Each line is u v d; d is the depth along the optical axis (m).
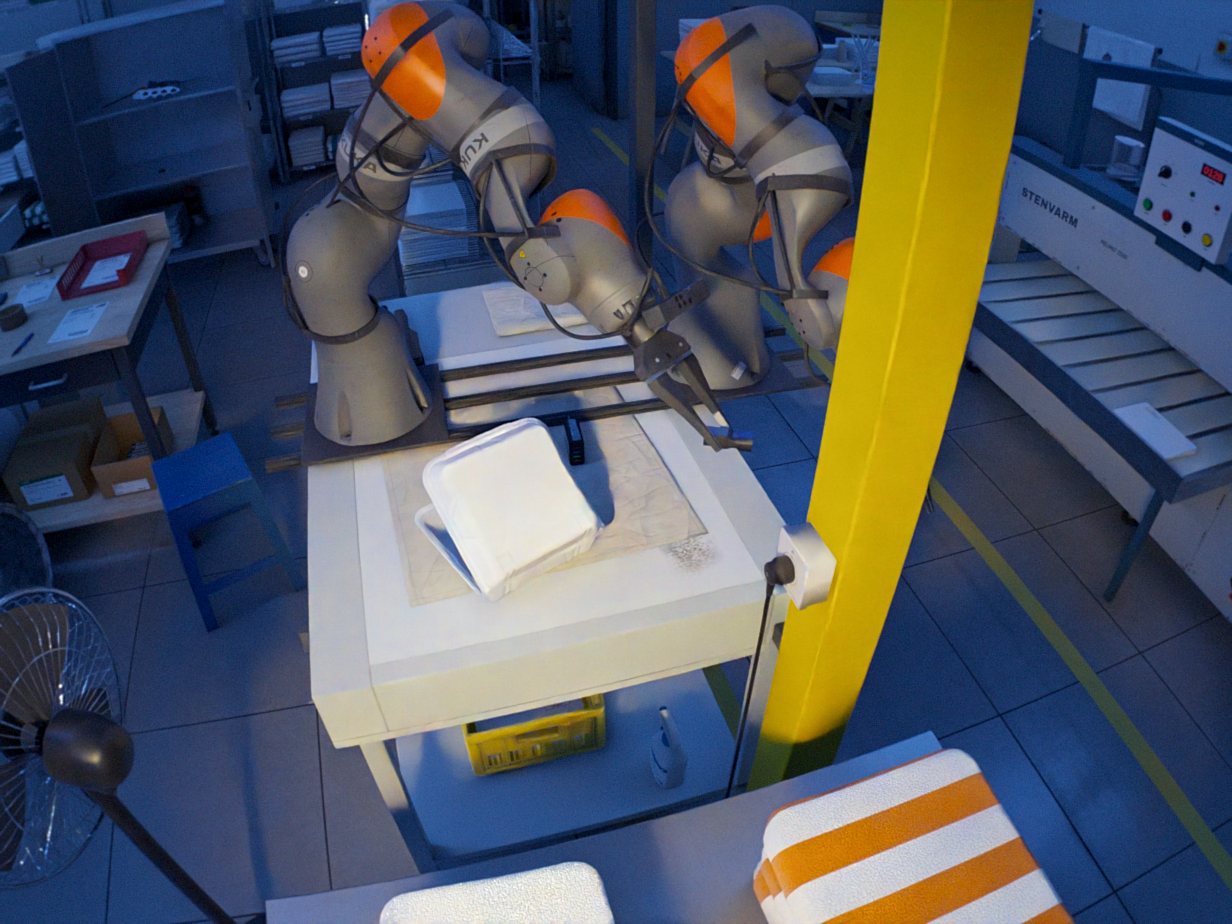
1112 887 1.632
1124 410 2.233
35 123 3.103
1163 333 2.292
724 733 1.793
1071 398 2.372
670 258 4.318
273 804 1.875
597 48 6.360
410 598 1.247
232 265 4.410
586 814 1.637
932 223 0.700
